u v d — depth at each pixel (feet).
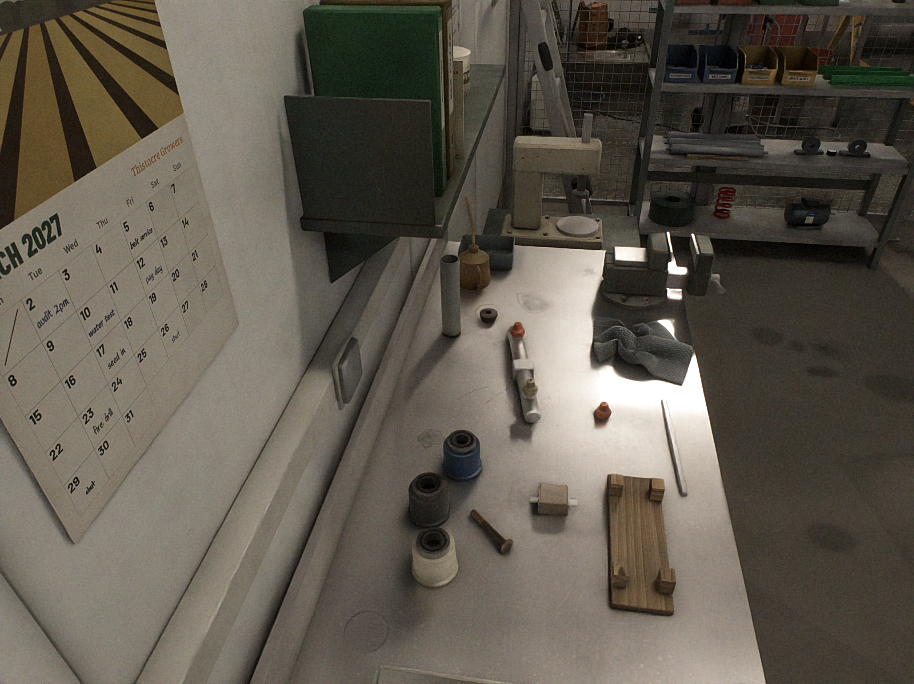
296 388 3.049
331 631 3.161
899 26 22.845
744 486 7.652
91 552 1.734
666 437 4.176
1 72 1.324
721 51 10.727
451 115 3.109
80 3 1.521
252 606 2.778
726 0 9.624
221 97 2.200
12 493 1.457
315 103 2.595
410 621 3.196
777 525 7.202
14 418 1.427
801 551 6.930
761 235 11.529
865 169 10.578
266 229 2.621
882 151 11.089
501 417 4.348
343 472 3.585
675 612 3.212
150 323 1.886
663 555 3.423
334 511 3.438
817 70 9.980
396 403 4.476
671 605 3.195
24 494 1.492
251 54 2.382
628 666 3.003
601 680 2.954
